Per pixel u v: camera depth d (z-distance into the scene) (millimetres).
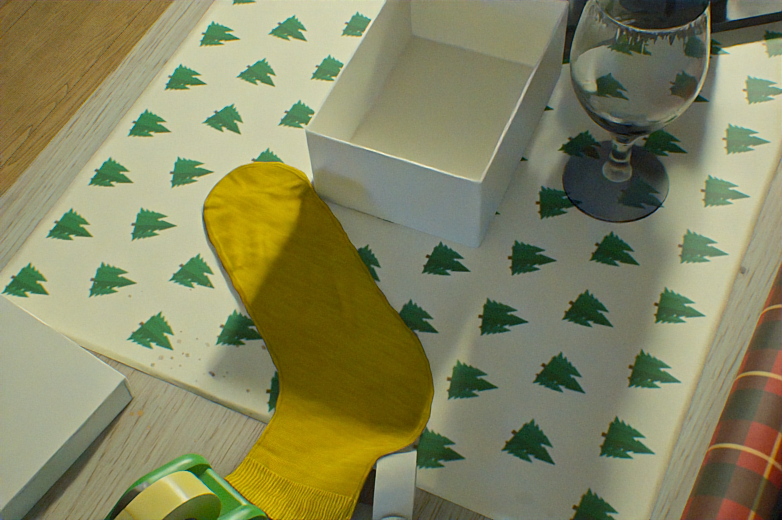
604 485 642
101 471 665
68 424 657
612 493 639
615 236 740
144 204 777
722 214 745
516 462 653
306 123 812
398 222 753
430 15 831
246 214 765
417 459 658
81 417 659
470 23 821
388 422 669
